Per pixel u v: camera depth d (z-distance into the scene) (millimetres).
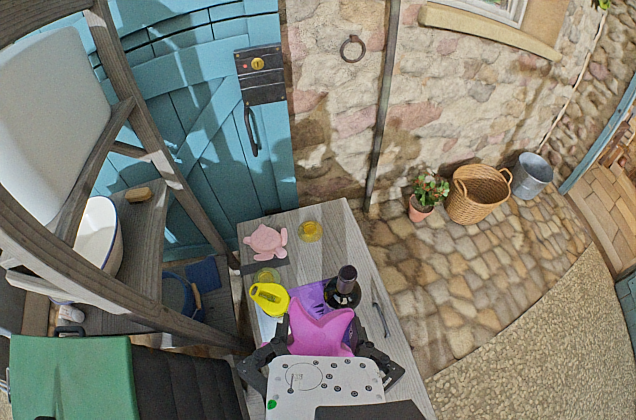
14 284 151
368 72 757
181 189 622
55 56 149
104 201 458
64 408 128
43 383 136
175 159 667
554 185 1538
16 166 116
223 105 576
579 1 440
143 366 236
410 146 1136
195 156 681
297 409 134
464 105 985
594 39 666
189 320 443
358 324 246
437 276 1138
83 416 134
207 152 700
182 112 568
